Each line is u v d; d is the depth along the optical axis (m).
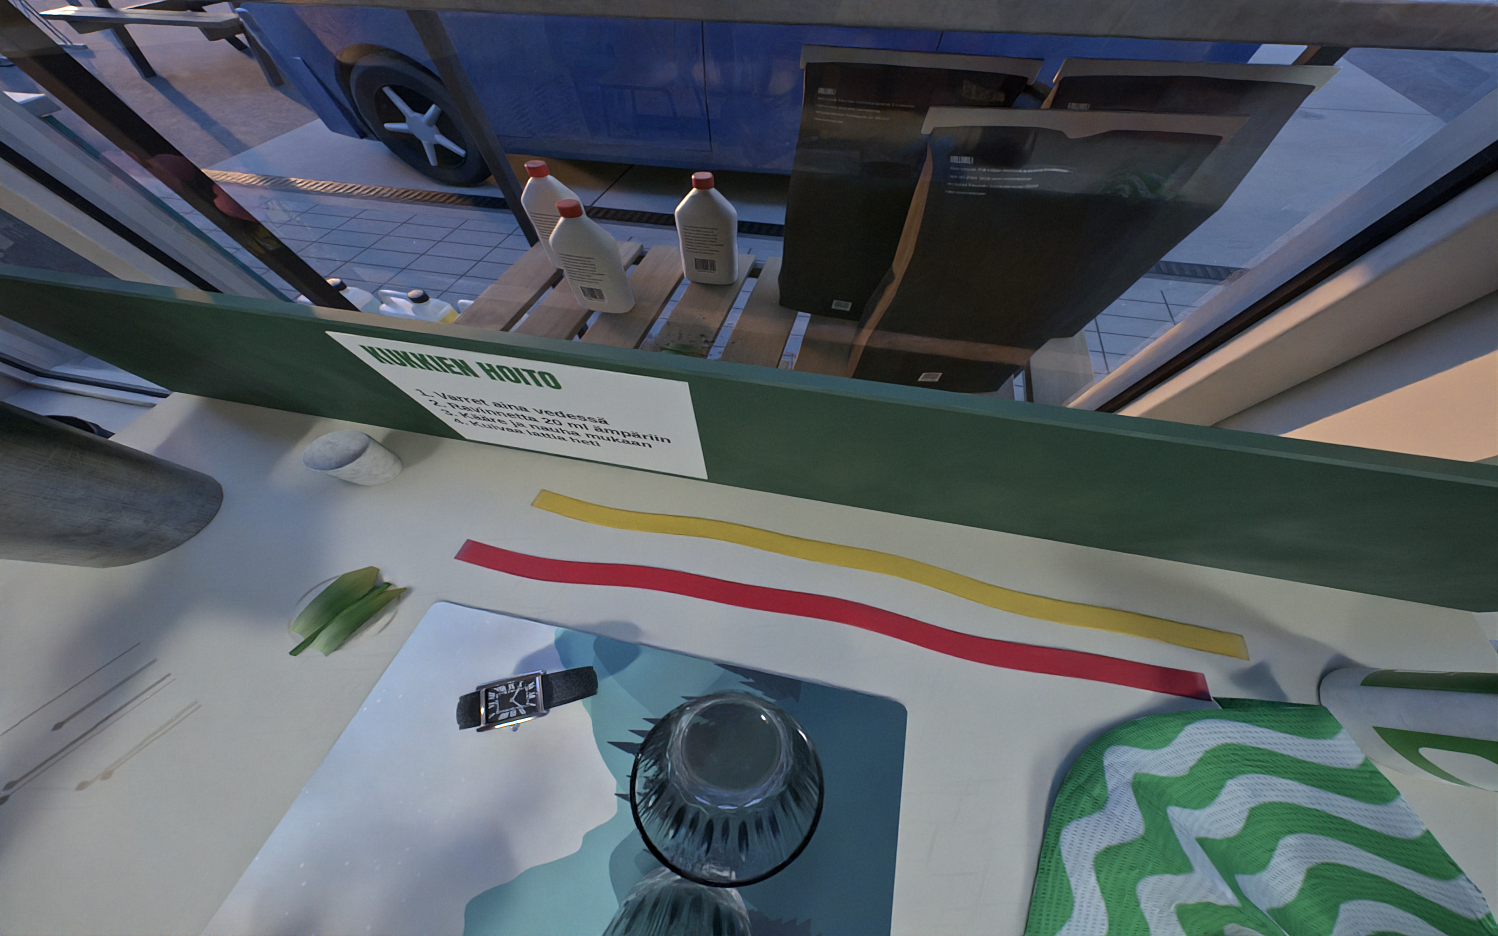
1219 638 0.294
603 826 0.238
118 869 0.233
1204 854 0.211
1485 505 0.192
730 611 0.307
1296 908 0.217
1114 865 0.218
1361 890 0.214
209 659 0.292
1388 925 0.209
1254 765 0.242
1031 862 0.232
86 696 0.280
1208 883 0.198
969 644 0.293
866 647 0.293
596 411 0.280
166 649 0.296
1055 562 0.326
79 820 0.244
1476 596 0.278
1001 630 0.299
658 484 0.368
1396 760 0.243
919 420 0.218
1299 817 0.229
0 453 0.248
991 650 0.290
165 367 0.369
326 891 0.224
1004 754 0.259
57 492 0.270
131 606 0.312
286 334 0.268
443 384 0.288
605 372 0.233
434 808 0.243
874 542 0.336
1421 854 0.202
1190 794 0.242
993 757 0.258
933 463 0.257
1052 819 0.236
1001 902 0.223
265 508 0.357
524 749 0.258
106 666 0.290
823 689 0.275
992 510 0.303
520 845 0.234
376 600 0.312
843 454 0.269
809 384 0.213
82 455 0.282
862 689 0.279
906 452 0.251
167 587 0.320
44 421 0.275
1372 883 0.212
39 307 0.304
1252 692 0.276
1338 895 0.218
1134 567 0.323
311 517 0.352
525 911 0.219
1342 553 0.260
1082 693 0.277
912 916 0.220
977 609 0.307
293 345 0.280
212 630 0.302
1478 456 0.191
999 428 0.211
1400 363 0.226
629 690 0.276
